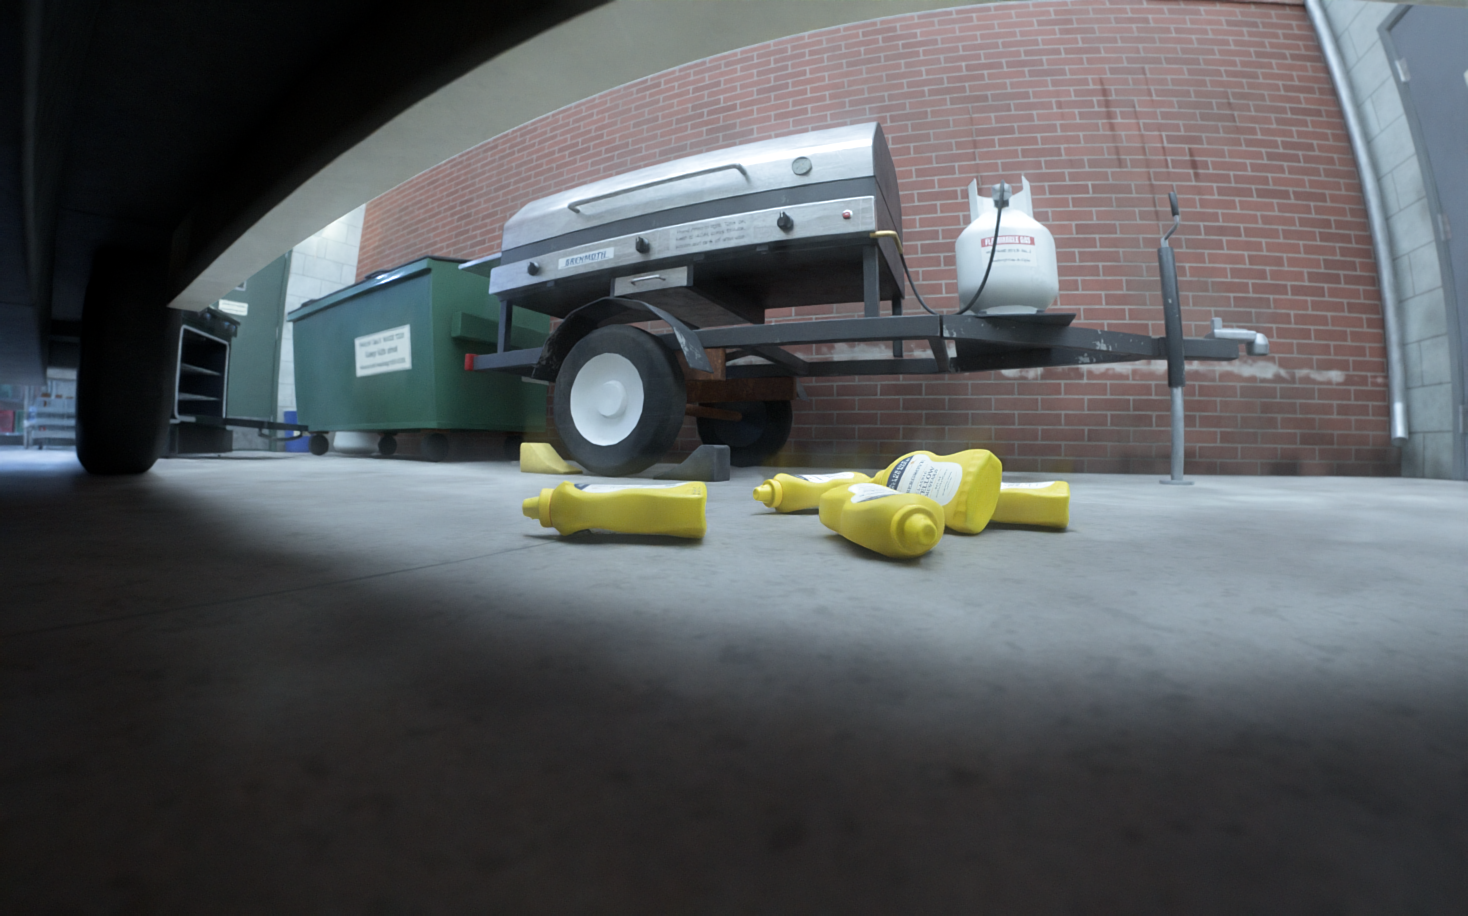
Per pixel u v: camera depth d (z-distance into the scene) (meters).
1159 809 0.103
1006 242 1.358
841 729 0.170
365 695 0.167
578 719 0.172
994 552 0.475
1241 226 1.784
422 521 0.601
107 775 0.080
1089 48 2.023
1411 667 0.128
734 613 0.306
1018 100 2.199
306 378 3.001
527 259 2.006
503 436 3.517
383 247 4.272
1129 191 2.008
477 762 0.138
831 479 0.800
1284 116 1.623
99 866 0.055
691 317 2.249
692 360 1.514
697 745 0.160
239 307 3.453
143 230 0.744
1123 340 1.404
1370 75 1.263
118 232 0.718
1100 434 2.106
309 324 2.923
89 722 0.097
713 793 0.133
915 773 0.140
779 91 2.714
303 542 0.421
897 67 2.441
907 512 0.430
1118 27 1.945
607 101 3.208
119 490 0.648
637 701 0.190
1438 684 0.110
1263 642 0.193
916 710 0.181
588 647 0.243
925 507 0.433
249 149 0.612
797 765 0.148
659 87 3.041
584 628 0.270
